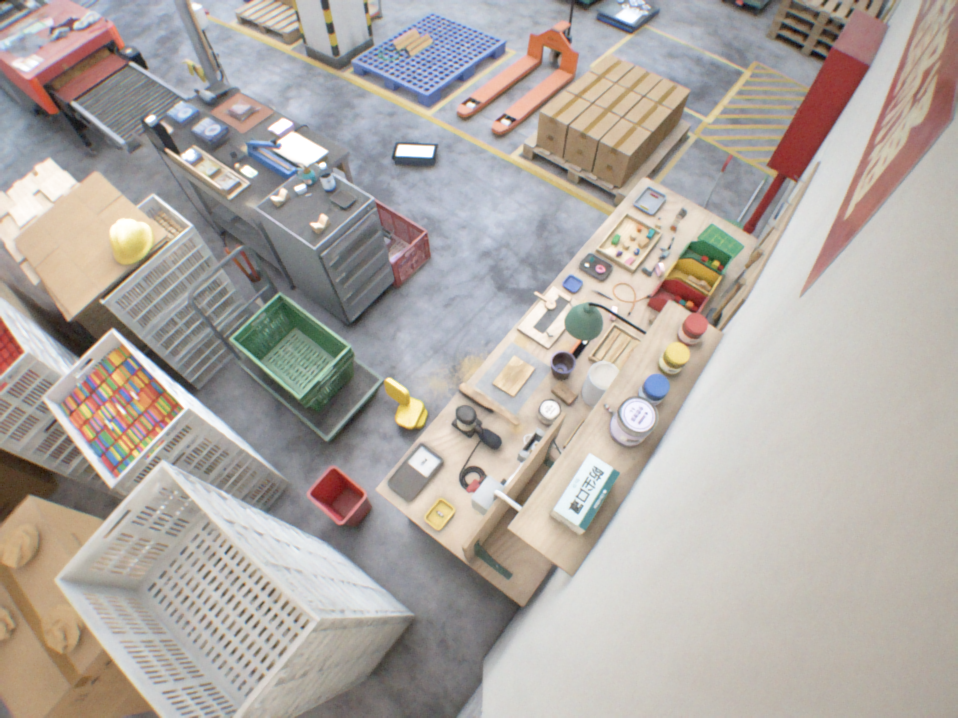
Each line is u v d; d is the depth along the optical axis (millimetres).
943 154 446
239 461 2464
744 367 908
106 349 2036
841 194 978
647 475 1278
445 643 2609
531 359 2485
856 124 1446
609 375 2225
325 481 2707
